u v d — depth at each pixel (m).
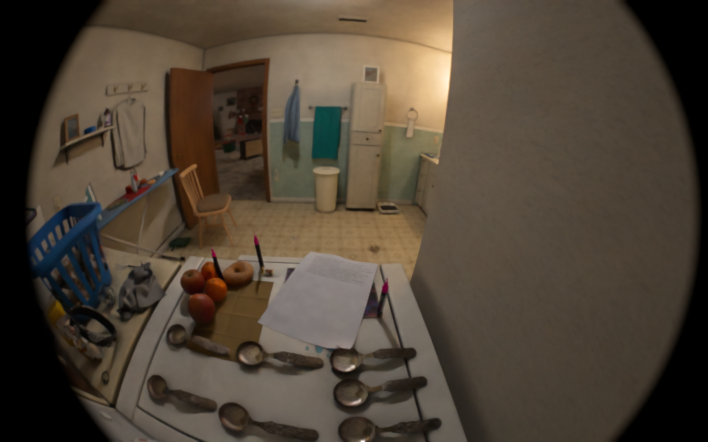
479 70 0.291
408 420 0.236
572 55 0.104
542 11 0.110
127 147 1.001
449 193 0.444
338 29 1.963
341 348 0.358
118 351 0.167
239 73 4.010
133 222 1.211
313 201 3.139
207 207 1.760
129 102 0.868
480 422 0.216
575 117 0.133
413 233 2.598
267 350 0.336
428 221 0.552
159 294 0.364
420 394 0.281
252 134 7.780
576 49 0.094
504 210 0.275
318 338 0.381
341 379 0.307
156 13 0.500
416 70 2.425
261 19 1.424
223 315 0.382
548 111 0.171
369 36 2.145
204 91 1.994
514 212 0.254
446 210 0.458
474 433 0.215
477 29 0.259
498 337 0.253
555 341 0.148
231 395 0.230
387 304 0.482
